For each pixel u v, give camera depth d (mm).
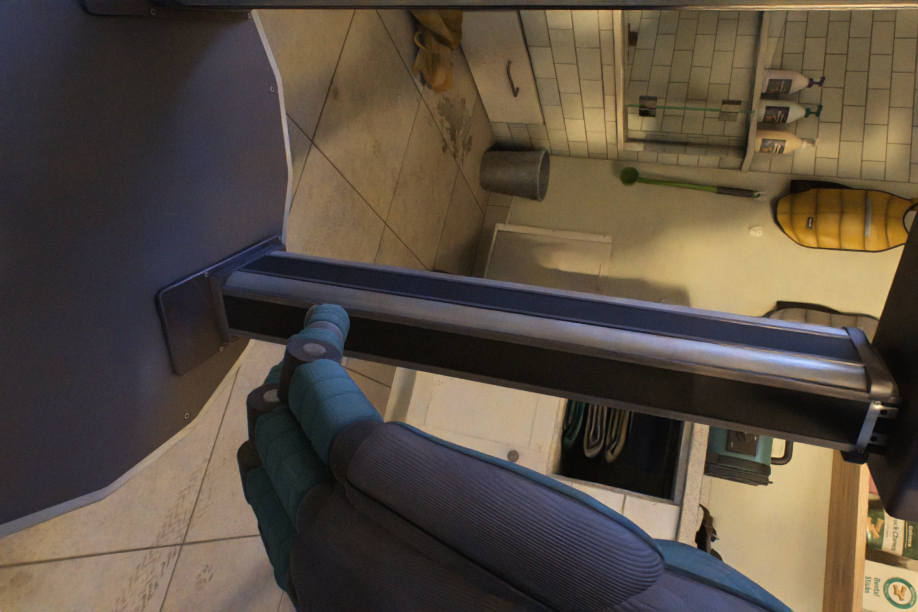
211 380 689
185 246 622
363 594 115
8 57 437
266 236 746
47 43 461
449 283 646
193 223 628
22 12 442
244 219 702
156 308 598
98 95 506
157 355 608
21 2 440
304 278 651
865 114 2199
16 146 450
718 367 509
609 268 2255
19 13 440
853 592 1589
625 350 536
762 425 517
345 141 1354
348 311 610
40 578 797
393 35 1493
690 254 2209
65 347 511
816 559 1840
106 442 565
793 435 510
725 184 2255
